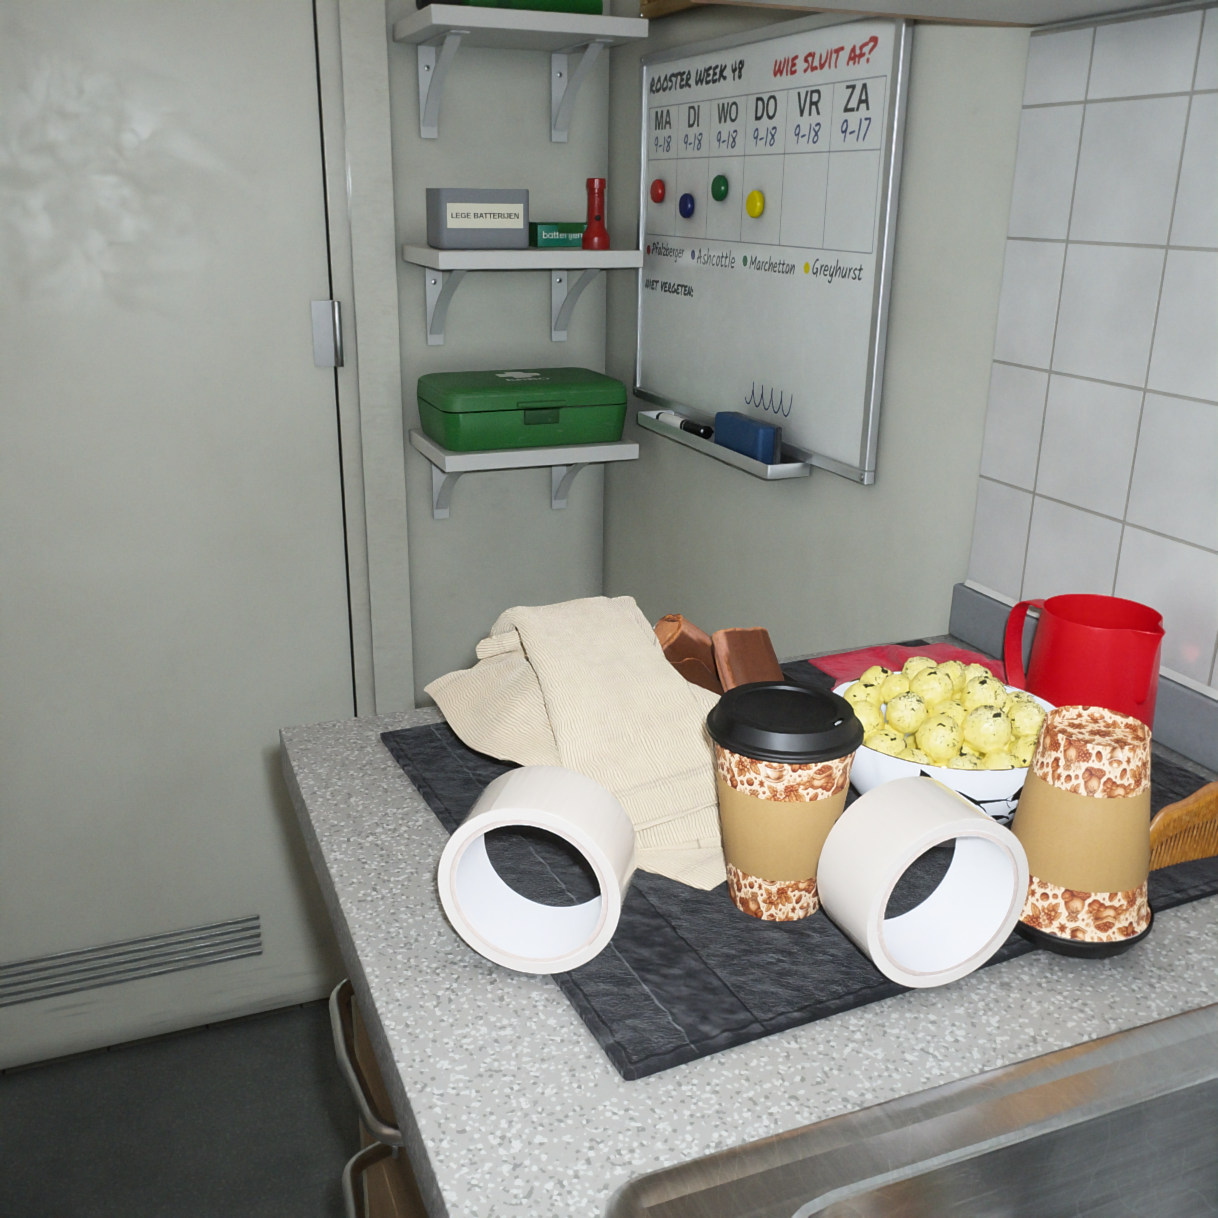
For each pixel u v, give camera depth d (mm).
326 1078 1868
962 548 1120
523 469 1881
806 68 1256
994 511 1058
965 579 1120
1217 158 811
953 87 1062
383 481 1791
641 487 1799
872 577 1261
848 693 768
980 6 861
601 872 594
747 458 1364
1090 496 950
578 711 752
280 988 2004
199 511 1720
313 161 1635
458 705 829
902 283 1160
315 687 1866
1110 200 899
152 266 1602
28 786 1750
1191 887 709
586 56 1603
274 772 1883
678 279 1587
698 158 1498
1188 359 850
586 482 1927
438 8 1437
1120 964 643
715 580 1603
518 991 615
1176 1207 575
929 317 1127
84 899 1832
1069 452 966
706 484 1597
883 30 1130
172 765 1819
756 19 1354
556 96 1721
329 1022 1994
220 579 1761
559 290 1810
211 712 1817
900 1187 502
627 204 1734
